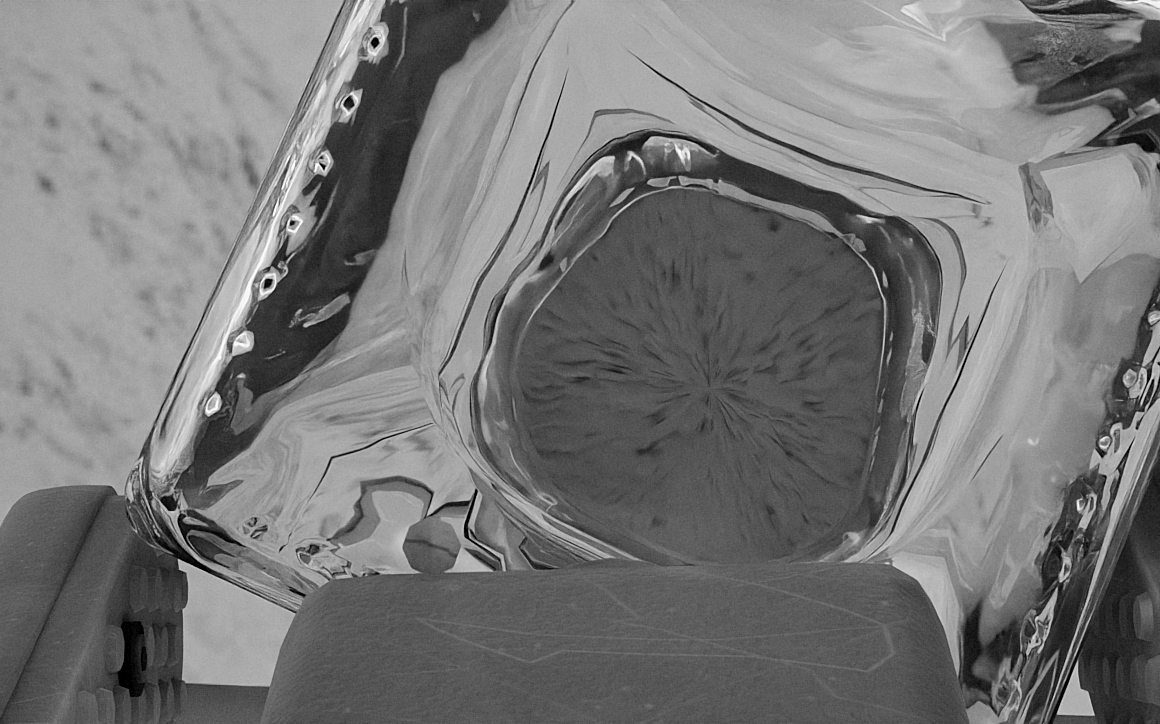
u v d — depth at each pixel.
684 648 0.088
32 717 0.139
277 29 0.279
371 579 0.094
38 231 0.265
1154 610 0.149
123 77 0.273
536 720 0.083
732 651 0.087
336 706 0.085
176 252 0.268
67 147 0.269
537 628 0.089
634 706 0.084
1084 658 0.170
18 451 0.258
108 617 0.152
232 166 0.273
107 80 0.272
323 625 0.091
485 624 0.090
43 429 0.259
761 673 0.086
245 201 0.272
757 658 0.087
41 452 0.258
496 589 0.093
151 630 0.162
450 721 0.083
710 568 0.094
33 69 0.270
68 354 0.262
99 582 0.155
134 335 0.264
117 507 0.165
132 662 0.155
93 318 0.264
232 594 0.259
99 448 0.260
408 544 0.097
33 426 0.259
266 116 0.275
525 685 0.086
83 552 0.159
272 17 0.279
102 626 0.151
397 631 0.090
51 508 0.164
